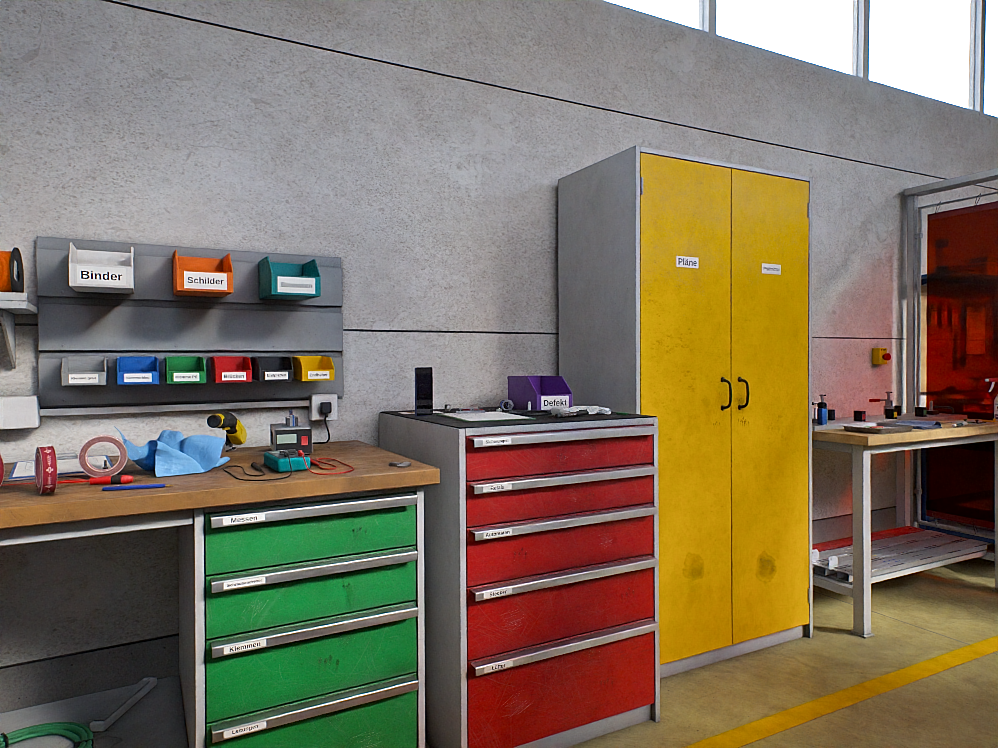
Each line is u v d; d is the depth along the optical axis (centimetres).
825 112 368.4
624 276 245.1
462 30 265.2
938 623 302.1
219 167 223.9
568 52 288.9
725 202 260.0
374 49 248.5
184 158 218.9
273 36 231.7
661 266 245.2
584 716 206.5
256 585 156.5
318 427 240.1
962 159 430.7
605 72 298.3
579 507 204.9
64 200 203.8
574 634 204.4
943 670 256.8
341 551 169.3
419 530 178.9
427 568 206.8
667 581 248.1
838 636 287.6
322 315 236.8
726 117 333.5
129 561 212.8
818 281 367.5
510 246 276.5
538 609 198.2
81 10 205.5
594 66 295.4
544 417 216.4
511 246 276.7
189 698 171.4
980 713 226.5
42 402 198.7
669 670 251.7
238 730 155.1
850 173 379.1
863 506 285.9
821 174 367.5
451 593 191.1
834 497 375.7
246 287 224.8
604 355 256.1
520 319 279.1
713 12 334.5
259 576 156.8
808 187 282.5
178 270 193.8
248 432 229.0
